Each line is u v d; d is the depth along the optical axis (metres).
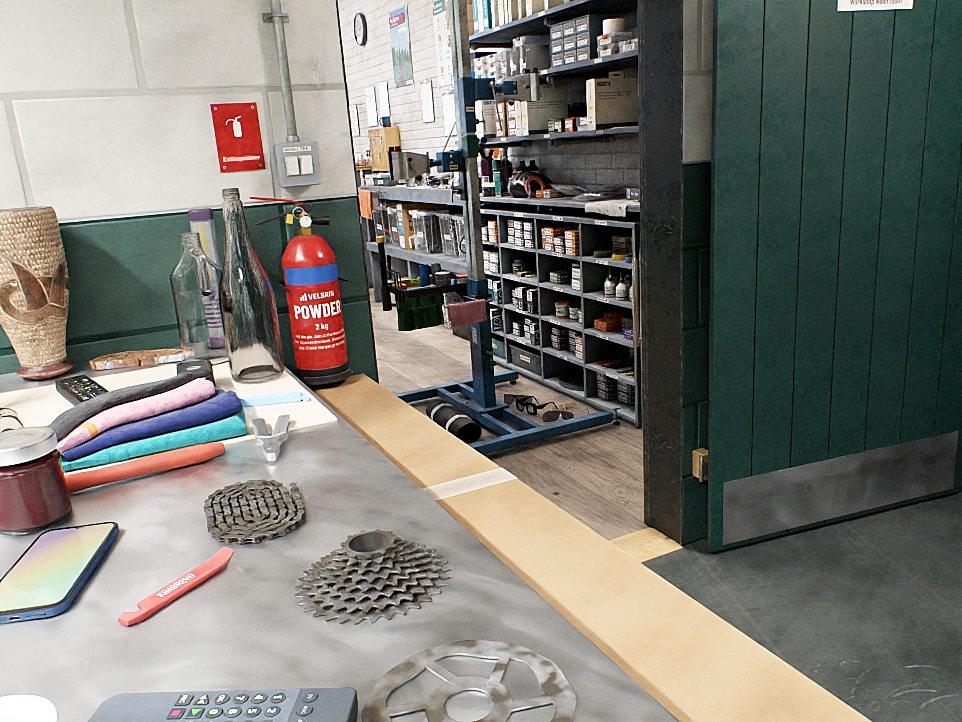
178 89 1.534
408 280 3.666
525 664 0.565
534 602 0.639
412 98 6.682
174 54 1.516
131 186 1.531
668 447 2.379
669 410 2.342
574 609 0.836
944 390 2.486
